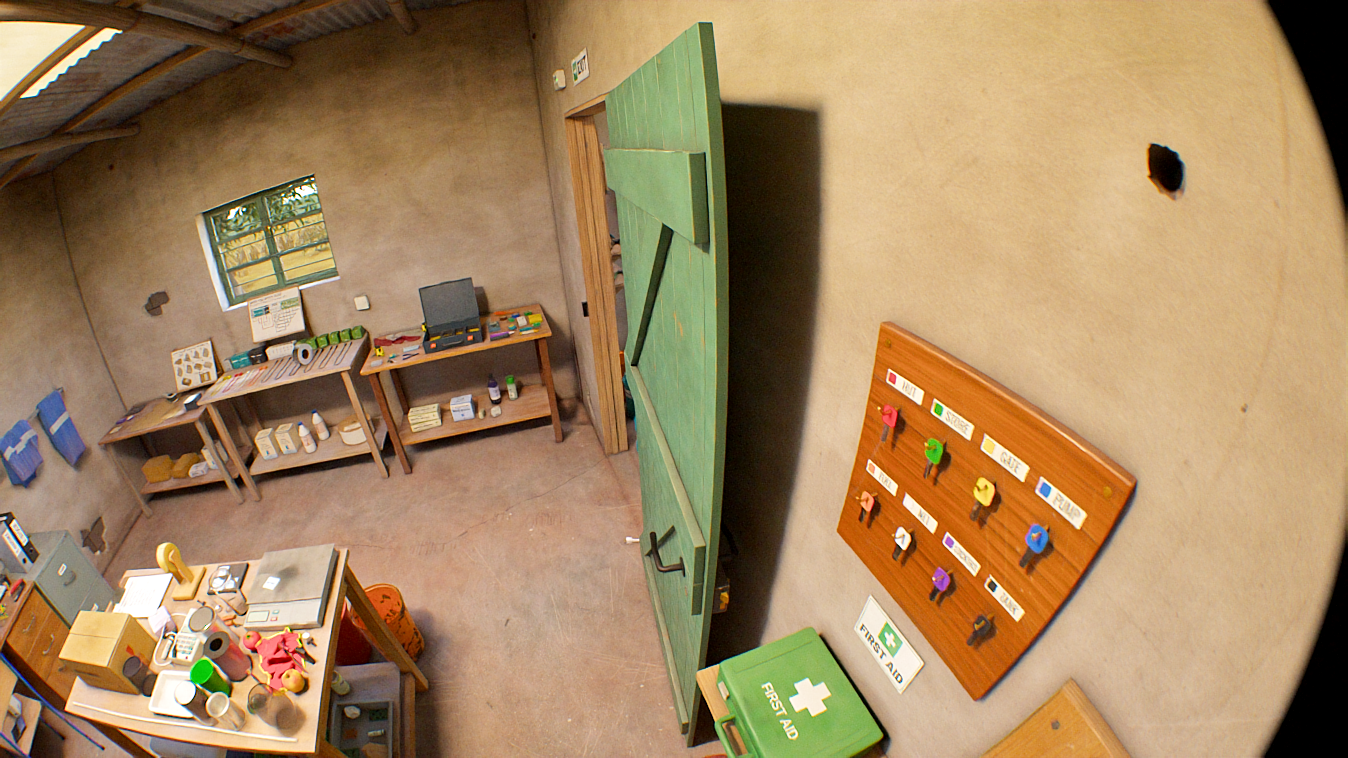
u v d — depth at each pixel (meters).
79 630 0.754
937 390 0.439
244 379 2.718
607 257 2.512
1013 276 0.327
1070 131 0.217
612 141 1.303
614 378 2.842
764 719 0.620
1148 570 0.181
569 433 3.353
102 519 2.304
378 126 2.621
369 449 3.064
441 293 2.993
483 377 3.546
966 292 0.392
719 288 0.612
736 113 0.743
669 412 1.082
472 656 1.847
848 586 0.684
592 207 2.377
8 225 1.465
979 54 0.276
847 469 0.661
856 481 0.614
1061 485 0.281
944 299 0.425
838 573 0.712
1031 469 0.317
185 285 2.669
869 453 0.577
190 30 1.123
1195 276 0.134
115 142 2.038
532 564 2.320
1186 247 0.137
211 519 2.749
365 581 2.265
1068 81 0.198
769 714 0.626
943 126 0.356
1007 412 0.344
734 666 0.722
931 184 0.400
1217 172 0.087
